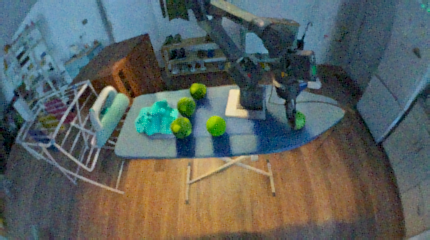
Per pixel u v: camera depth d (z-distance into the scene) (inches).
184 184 48.77
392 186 32.31
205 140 19.81
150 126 21.16
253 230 37.28
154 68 66.85
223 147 18.94
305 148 53.29
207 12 15.49
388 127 37.69
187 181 48.47
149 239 36.02
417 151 20.14
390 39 27.43
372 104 47.66
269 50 13.08
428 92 18.30
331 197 39.27
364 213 31.13
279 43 11.80
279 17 70.88
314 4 60.40
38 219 28.57
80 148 60.47
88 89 37.17
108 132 21.53
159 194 46.55
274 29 11.54
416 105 21.78
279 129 19.95
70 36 63.86
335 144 52.31
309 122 20.21
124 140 20.66
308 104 22.54
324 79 81.09
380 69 38.77
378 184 35.98
